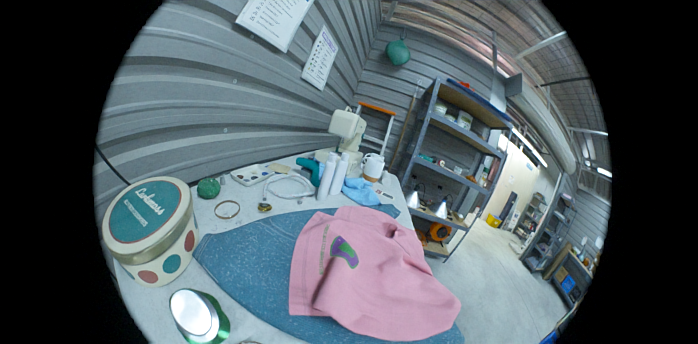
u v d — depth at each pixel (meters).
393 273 0.197
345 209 0.366
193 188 0.224
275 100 0.462
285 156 0.724
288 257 0.187
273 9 0.190
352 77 1.123
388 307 0.146
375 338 0.098
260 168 0.447
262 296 0.110
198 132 0.230
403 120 1.377
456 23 1.001
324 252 0.218
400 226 0.385
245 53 0.235
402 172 1.530
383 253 0.252
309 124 0.802
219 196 0.254
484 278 1.049
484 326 0.460
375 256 0.241
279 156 0.646
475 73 1.000
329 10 0.385
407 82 1.260
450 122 0.932
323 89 0.770
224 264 0.119
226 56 0.188
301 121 0.709
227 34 0.145
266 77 0.362
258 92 0.374
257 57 0.281
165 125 0.119
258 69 0.313
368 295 0.162
